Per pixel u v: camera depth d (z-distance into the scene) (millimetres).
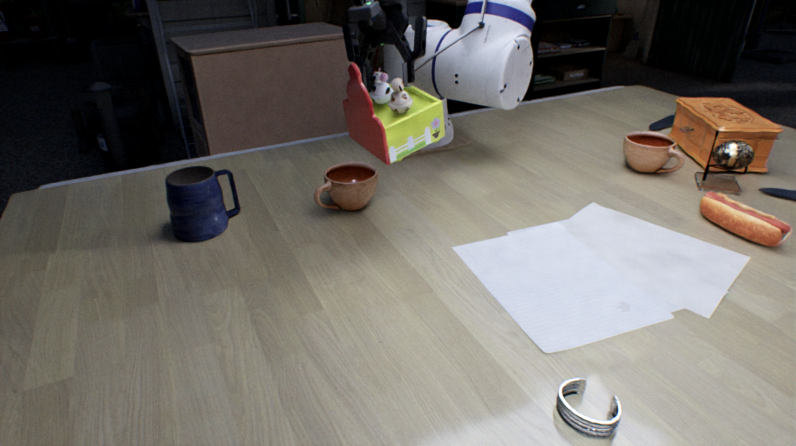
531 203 1022
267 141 2540
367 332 696
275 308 744
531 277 801
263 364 646
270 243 903
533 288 775
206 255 871
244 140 2475
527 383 612
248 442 546
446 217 977
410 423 564
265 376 628
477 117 1509
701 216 965
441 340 680
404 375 627
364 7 711
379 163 1214
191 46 2263
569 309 729
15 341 689
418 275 811
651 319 708
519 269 819
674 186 1081
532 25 1103
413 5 4203
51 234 942
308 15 6841
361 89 769
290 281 802
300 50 2441
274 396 601
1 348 677
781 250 858
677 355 648
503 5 1058
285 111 2526
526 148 1285
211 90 2298
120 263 853
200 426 565
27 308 751
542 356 651
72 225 971
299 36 2445
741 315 714
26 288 795
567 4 4261
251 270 830
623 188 1076
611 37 6289
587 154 1245
